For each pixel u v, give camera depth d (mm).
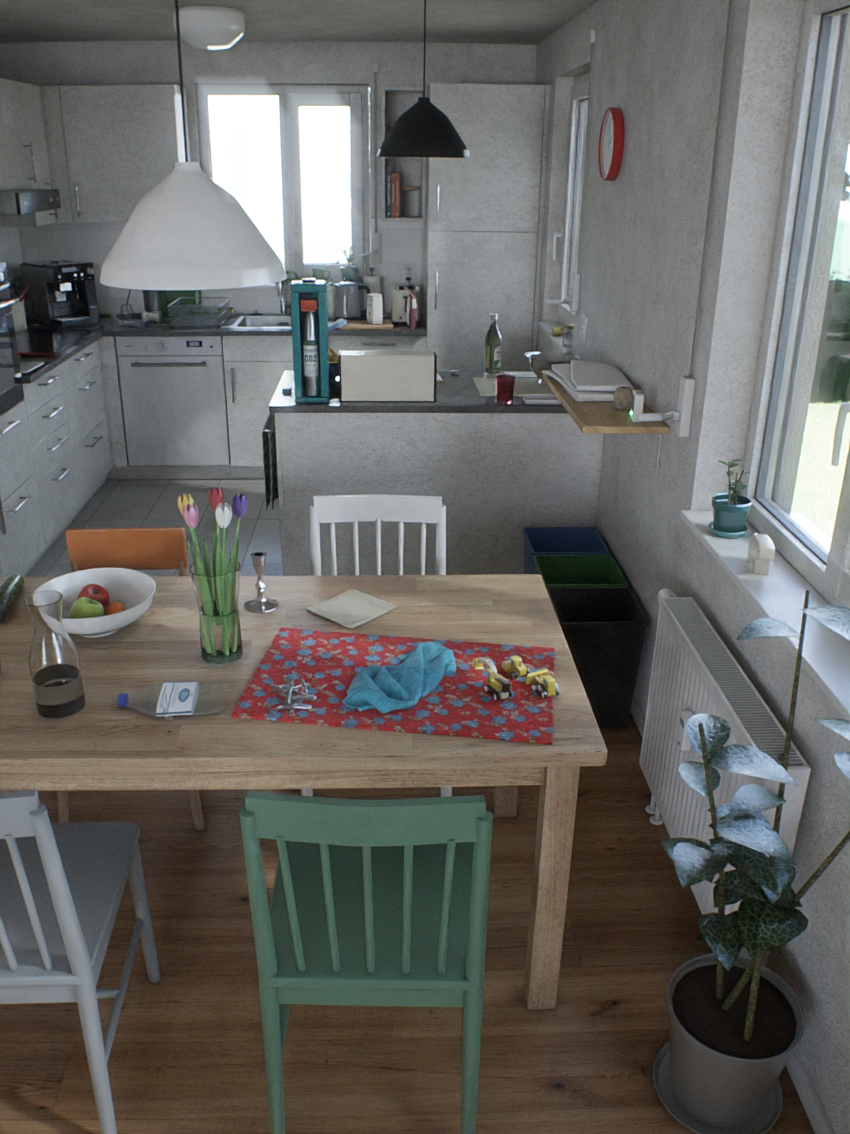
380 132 5409
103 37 4988
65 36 4919
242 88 5363
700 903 2248
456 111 4856
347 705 1955
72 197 5156
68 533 2696
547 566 3560
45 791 2865
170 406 5412
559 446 3772
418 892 1863
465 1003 1682
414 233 5631
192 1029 2082
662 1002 2166
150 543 2728
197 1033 2072
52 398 4499
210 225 1709
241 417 5450
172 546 2737
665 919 2412
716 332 2507
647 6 3050
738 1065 1739
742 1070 1752
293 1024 2101
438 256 5143
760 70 2254
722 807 1784
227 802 2836
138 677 2058
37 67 5186
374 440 3730
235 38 4120
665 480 2948
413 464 3776
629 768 3021
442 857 1958
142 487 5507
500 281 5210
